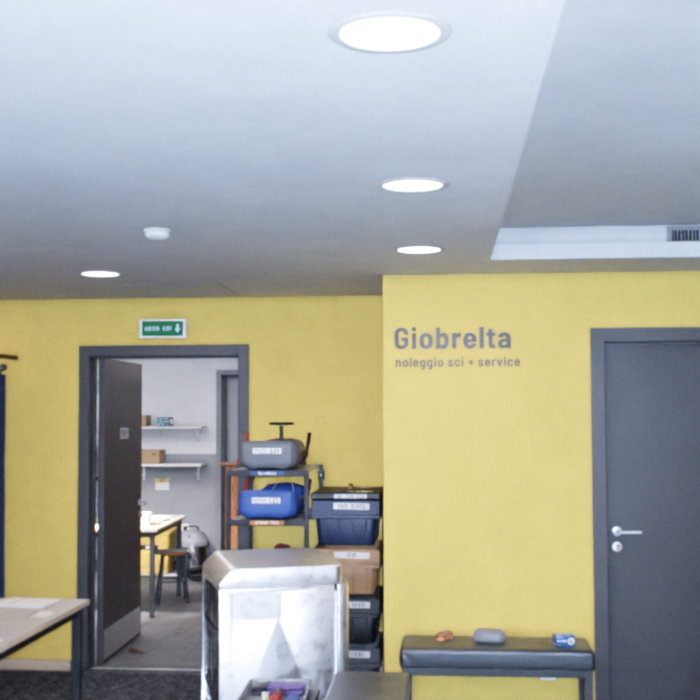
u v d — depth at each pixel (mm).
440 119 2904
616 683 6166
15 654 7493
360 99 2713
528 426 6174
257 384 7446
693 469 6188
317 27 2200
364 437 7368
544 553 6132
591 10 2591
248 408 7429
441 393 6223
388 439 6236
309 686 5023
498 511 6165
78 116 2862
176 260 5632
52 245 5104
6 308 7618
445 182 3693
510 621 6129
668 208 5167
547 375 6179
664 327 6124
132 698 6729
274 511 6577
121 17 2141
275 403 7429
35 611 5521
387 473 6227
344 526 6579
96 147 3201
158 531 9551
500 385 6198
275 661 5355
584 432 6146
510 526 6155
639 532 6134
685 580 6162
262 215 4333
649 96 3308
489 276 6233
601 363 6143
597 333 6153
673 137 3811
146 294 7289
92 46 2311
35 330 7593
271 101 2728
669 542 6180
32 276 6286
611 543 6206
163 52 2351
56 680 7183
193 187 3782
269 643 5353
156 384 12271
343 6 2086
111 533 7831
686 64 3001
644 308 6152
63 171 3521
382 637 6826
